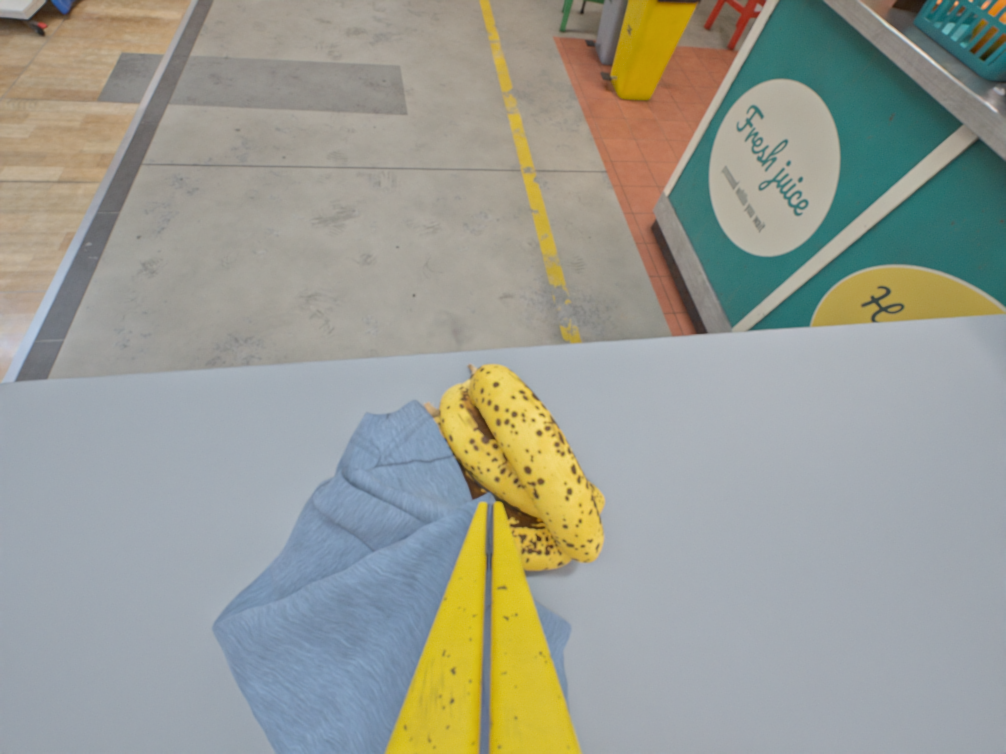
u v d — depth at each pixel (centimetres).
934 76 73.5
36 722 20.2
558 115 217.3
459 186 180.1
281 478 27.1
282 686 20.6
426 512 21.4
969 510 32.0
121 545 24.3
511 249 165.1
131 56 198.2
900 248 83.3
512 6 276.1
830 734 23.8
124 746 20.2
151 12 219.5
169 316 132.4
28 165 156.6
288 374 30.8
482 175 185.7
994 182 68.8
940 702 25.3
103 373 120.7
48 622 22.1
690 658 24.9
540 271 161.1
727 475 31.0
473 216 171.9
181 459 27.0
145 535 24.6
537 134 206.5
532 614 13.8
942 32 77.0
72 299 131.1
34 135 164.7
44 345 122.6
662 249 173.5
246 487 26.6
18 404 27.5
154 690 21.3
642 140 215.1
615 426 31.9
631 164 203.4
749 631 26.0
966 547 30.4
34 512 24.6
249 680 20.6
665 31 203.2
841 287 95.8
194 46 208.7
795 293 108.1
